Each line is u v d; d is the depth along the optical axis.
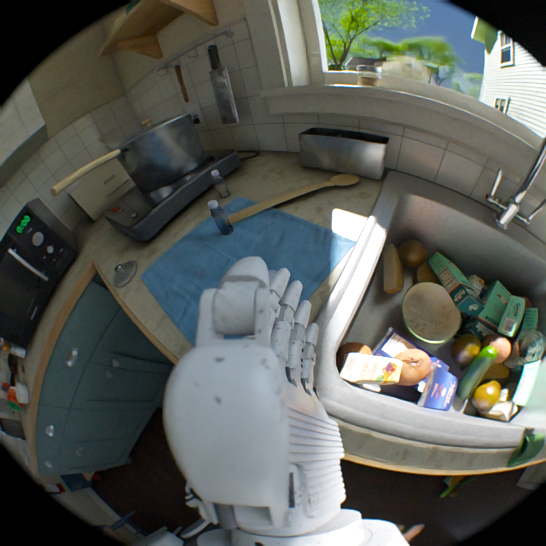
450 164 0.302
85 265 0.362
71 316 0.333
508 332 0.215
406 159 0.364
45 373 0.214
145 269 0.308
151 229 0.329
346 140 0.322
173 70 0.275
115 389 0.521
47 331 0.252
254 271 0.051
